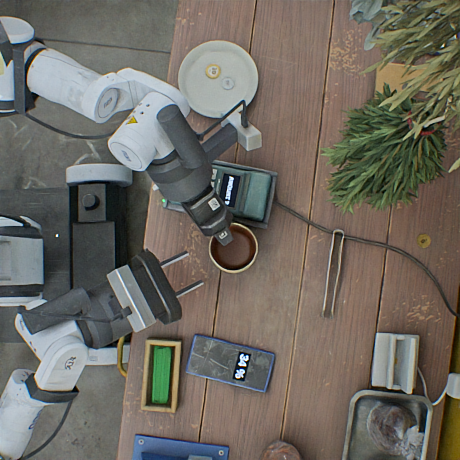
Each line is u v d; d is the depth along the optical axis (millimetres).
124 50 2180
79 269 1948
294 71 1241
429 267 1219
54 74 978
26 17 2189
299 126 1235
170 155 979
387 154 735
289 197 1227
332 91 1238
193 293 1218
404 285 1218
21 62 969
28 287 1483
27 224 1497
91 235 1954
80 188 1940
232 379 1197
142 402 1174
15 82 991
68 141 2164
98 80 970
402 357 1184
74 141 2164
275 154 1232
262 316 1216
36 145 2164
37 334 969
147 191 2154
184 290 1093
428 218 1225
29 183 2157
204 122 1235
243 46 1243
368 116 837
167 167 982
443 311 1215
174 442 1195
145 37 2183
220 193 1183
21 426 995
